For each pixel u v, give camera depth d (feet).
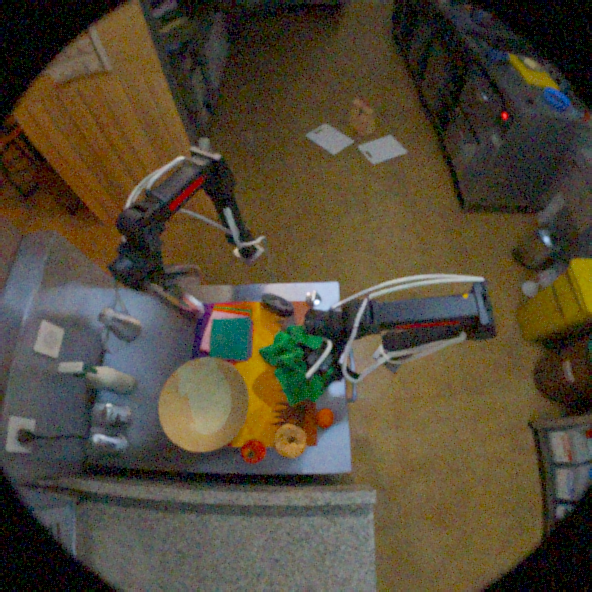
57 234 2.525
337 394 2.920
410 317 1.890
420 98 9.289
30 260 2.374
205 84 7.622
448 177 7.776
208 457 2.713
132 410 2.898
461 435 5.224
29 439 1.959
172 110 4.701
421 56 8.597
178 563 2.331
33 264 2.355
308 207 7.452
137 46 3.683
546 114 4.536
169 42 5.958
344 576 2.276
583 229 4.465
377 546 4.549
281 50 10.819
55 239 2.502
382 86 9.591
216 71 8.471
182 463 2.692
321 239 7.049
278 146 8.404
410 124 8.710
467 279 1.820
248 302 3.339
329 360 2.095
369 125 8.350
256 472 2.653
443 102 7.920
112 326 2.905
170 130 5.055
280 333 3.131
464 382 5.614
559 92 4.765
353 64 10.235
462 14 6.433
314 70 10.093
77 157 5.396
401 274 6.609
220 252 6.981
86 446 2.431
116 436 2.673
